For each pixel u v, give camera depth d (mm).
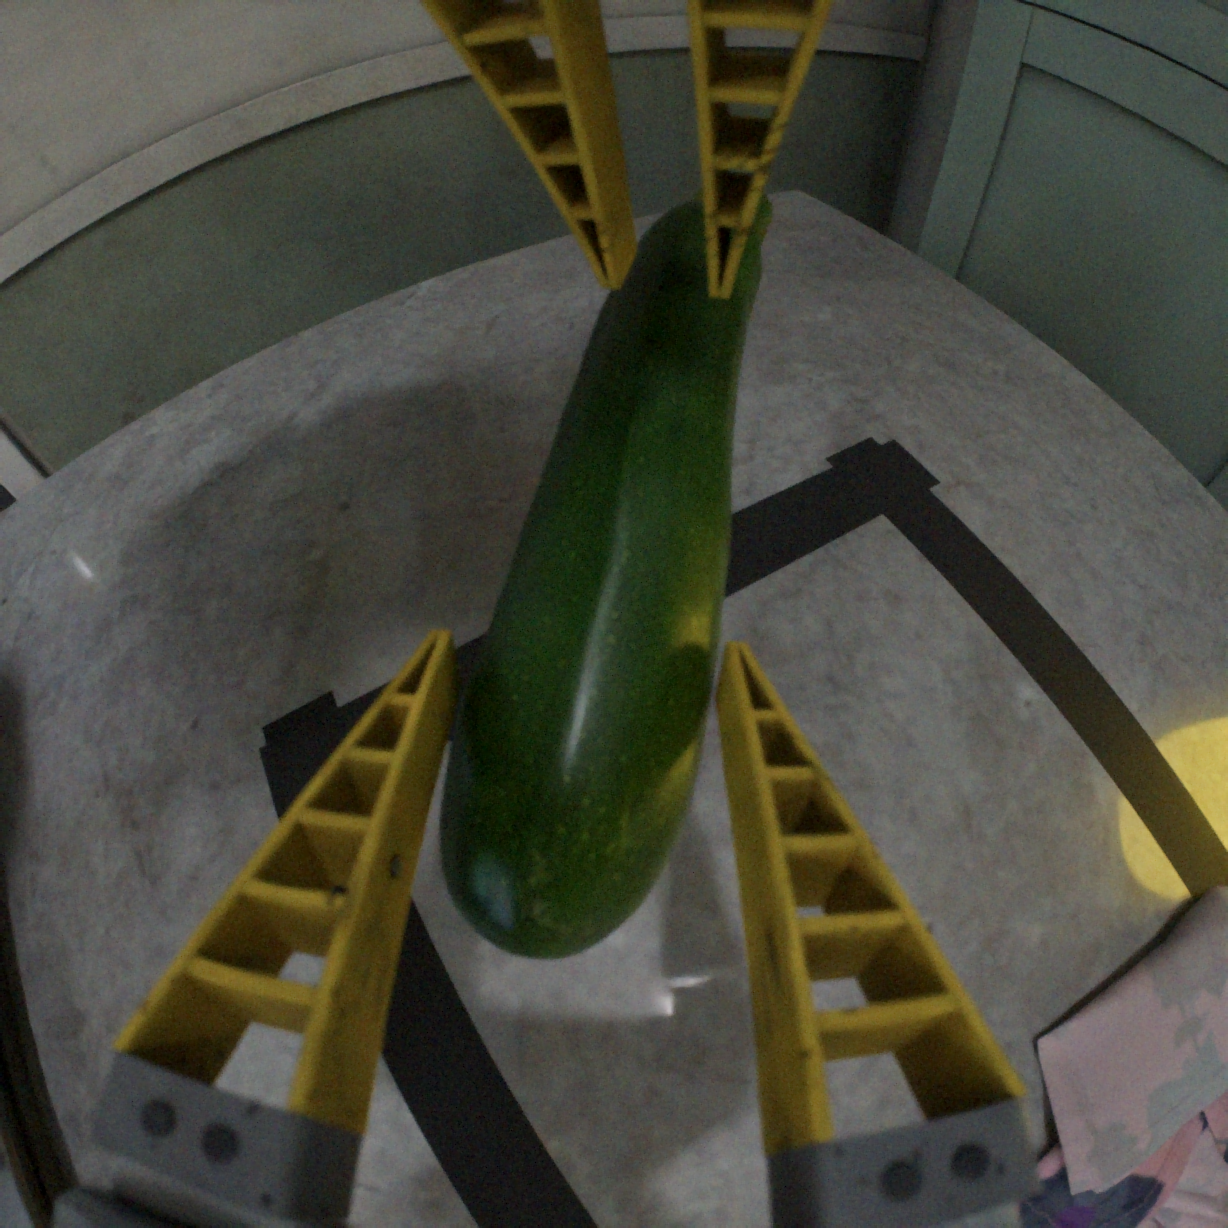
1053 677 205
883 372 300
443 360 314
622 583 108
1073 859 169
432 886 178
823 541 241
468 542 246
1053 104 328
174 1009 51
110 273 527
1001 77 347
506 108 76
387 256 745
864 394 289
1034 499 252
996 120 383
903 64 791
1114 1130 106
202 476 280
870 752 195
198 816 188
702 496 117
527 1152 135
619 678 104
